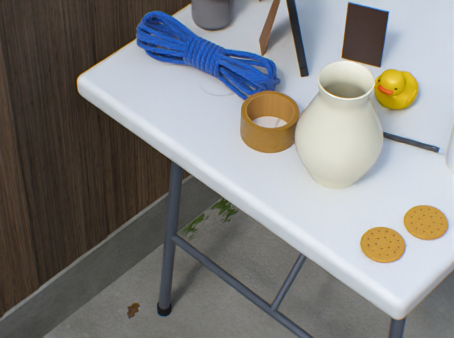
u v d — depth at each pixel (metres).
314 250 1.743
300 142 1.761
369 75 1.715
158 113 1.924
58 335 2.517
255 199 1.799
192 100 1.947
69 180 2.297
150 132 1.905
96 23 2.104
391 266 1.710
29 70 2.031
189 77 1.986
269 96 1.891
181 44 1.958
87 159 2.303
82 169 2.309
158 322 2.544
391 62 2.019
